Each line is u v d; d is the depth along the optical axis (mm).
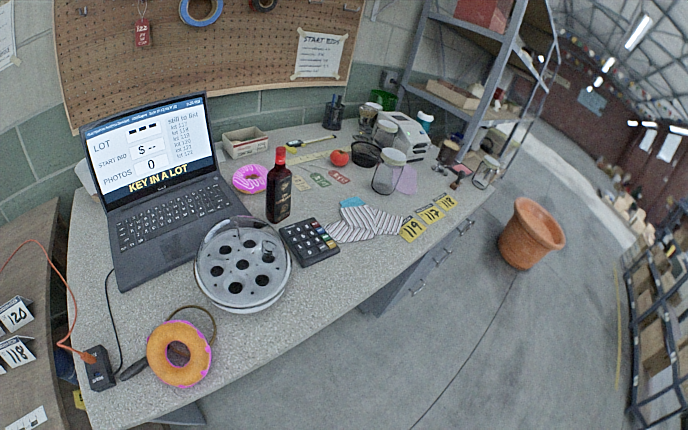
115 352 270
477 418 853
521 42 1820
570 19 7024
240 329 369
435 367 1057
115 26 325
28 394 119
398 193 729
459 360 1093
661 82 2773
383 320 1220
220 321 370
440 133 1894
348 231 571
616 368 969
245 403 810
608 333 1253
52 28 200
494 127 2685
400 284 948
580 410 782
